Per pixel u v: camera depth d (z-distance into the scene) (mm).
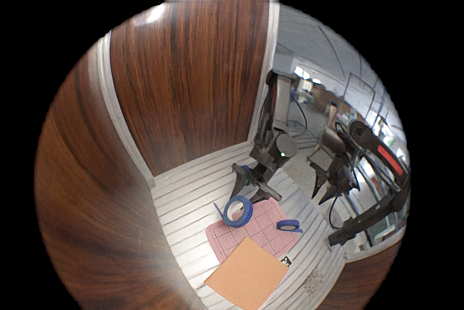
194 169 511
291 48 2867
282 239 351
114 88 141
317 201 1374
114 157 188
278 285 263
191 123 393
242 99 414
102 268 50
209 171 509
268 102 357
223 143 571
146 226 239
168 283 164
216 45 182
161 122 324
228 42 180
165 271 191
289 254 320
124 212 165
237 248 322
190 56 190
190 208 408
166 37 100
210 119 423
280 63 5897
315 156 2008
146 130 310
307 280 240
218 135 513
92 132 100
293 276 270
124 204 177
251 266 289
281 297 227
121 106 198
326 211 1270
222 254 323
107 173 144
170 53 155
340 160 193
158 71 186
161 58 156
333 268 254
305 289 232
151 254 184
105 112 148
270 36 157
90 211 74
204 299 232
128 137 262
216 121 446
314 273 256
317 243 332
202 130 446
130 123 256
